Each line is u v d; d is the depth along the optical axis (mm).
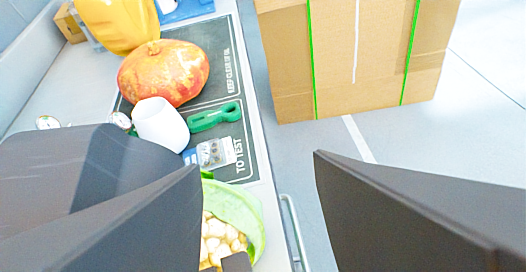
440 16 1417
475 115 1627
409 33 1468
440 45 1523
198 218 89
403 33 1468
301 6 1362
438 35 1487
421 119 1677
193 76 587
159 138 492
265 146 516
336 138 1699
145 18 727
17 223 95
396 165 1507
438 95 1776
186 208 79
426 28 1456
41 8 966
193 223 83
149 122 476
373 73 1615
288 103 1735
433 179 51
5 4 841
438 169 1450
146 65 577
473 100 1700
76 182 98
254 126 553
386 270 51
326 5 1362
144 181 123
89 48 922
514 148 1454
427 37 1491
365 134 1679
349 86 1659
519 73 1773
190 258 78
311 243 1319
